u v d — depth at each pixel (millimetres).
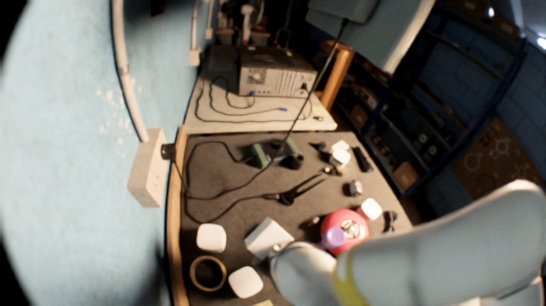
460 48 900
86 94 94
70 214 62
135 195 210
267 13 4593
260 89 836
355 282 111
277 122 757
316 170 653
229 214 451
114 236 131
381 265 107
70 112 71
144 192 214
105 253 100
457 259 70
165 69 371
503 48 665
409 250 102
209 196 467
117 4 85
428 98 1554
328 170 643
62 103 56
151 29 229
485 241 61
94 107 114
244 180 541
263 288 339
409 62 1475
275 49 992
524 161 662
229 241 399
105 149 143
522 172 677
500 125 867
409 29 160
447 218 104
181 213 403
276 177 584
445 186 1431
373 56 213
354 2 207
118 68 147
